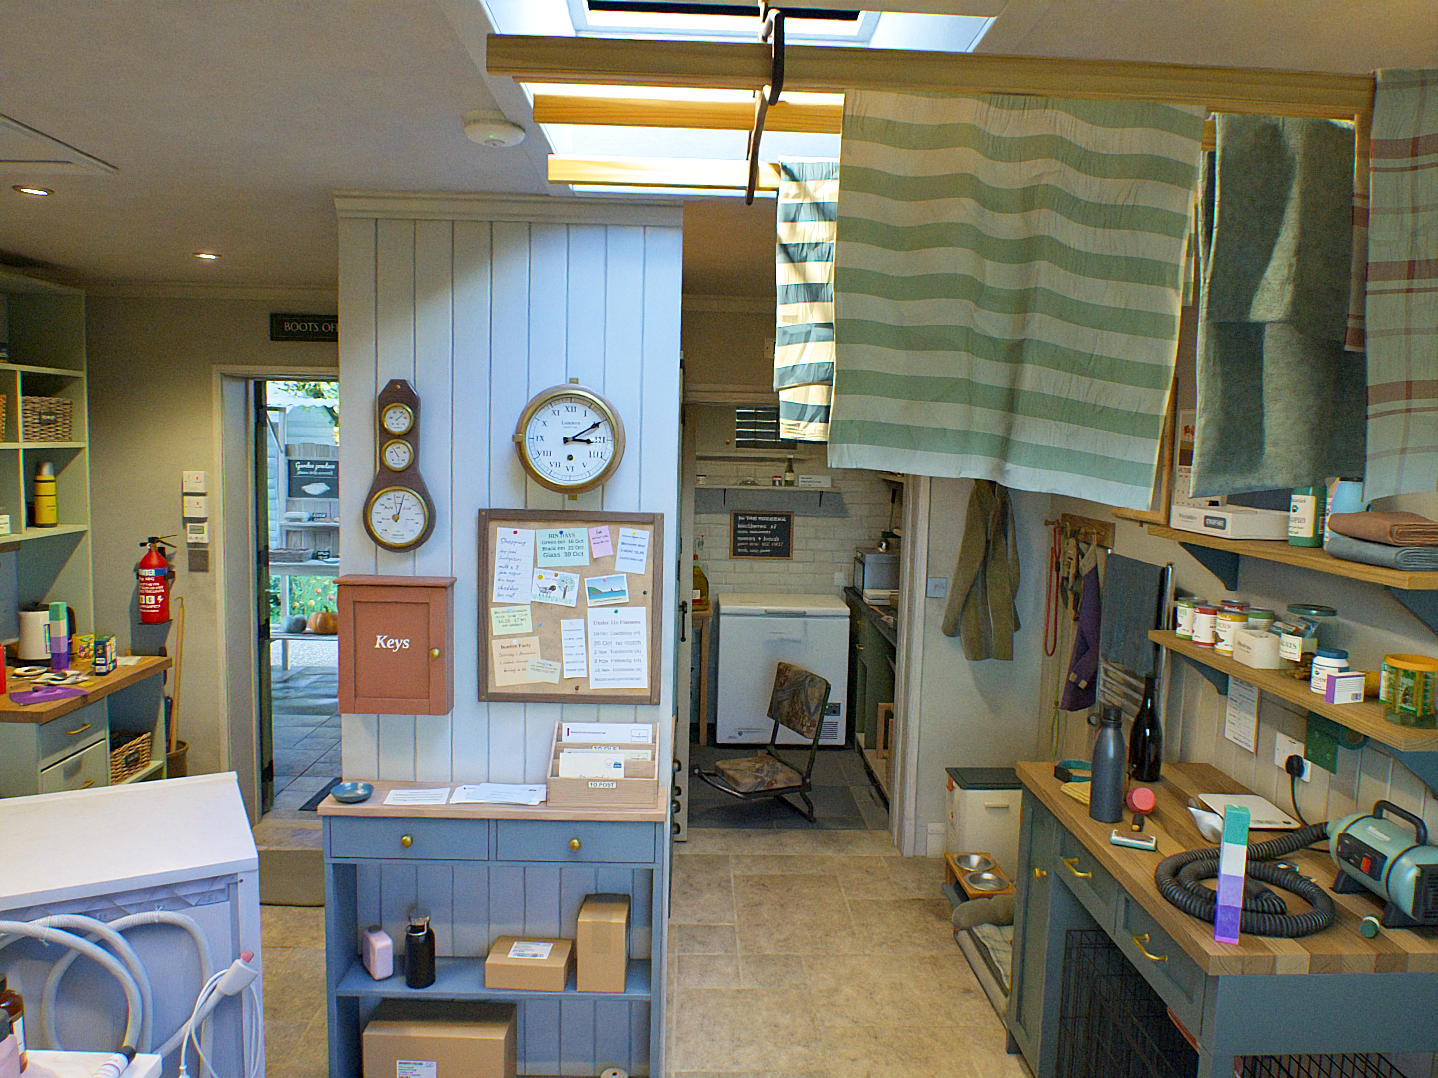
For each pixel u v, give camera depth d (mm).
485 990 2513
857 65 869
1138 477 1030
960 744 4404
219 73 1659
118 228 2992
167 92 1756
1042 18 1371
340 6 1387
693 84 987
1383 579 1855
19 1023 1336
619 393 2557
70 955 2004
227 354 4152
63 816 2370
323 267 3666
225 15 1421
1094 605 3686
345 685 2509
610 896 2639
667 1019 3134
